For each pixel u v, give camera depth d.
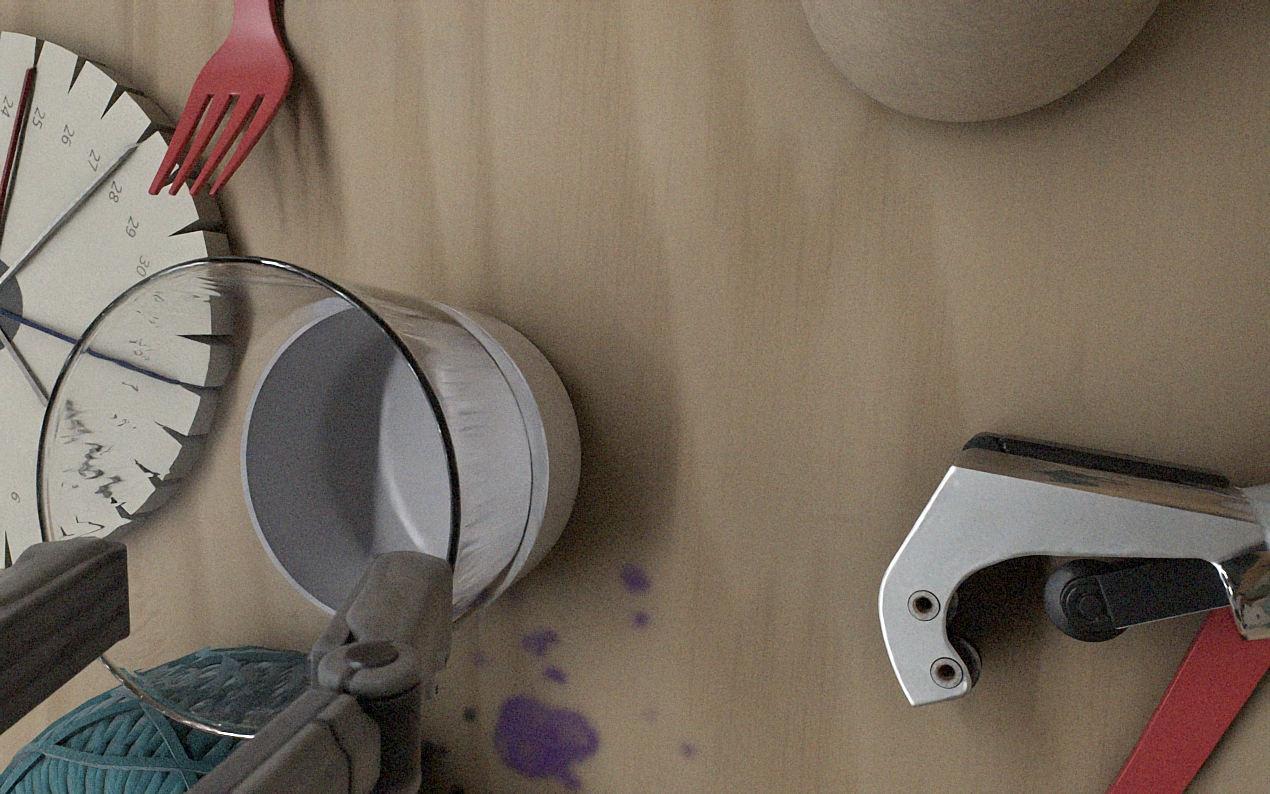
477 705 0.282
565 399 0.261
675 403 0.262
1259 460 0.226
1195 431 0.229
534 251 0.270
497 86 0.271
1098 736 0.238
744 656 0.260
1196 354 0.229
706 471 0.260
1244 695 0.224
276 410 0.268
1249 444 0.227
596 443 0.268
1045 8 0.181
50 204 0.300
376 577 0.154
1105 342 0.233
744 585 0.259
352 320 0.263
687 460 0.262
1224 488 0.212
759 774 0.261
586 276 0.267
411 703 0.126
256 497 0.262
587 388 0.268
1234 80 0.224
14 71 0.301
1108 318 0.233
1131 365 0.232
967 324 0.241
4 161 0.304
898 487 0.247
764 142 0.252
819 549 0.253
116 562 0.163
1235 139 0.225
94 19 0.305
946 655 0.219
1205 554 0.201
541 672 0.276
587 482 0.269
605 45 0.262
